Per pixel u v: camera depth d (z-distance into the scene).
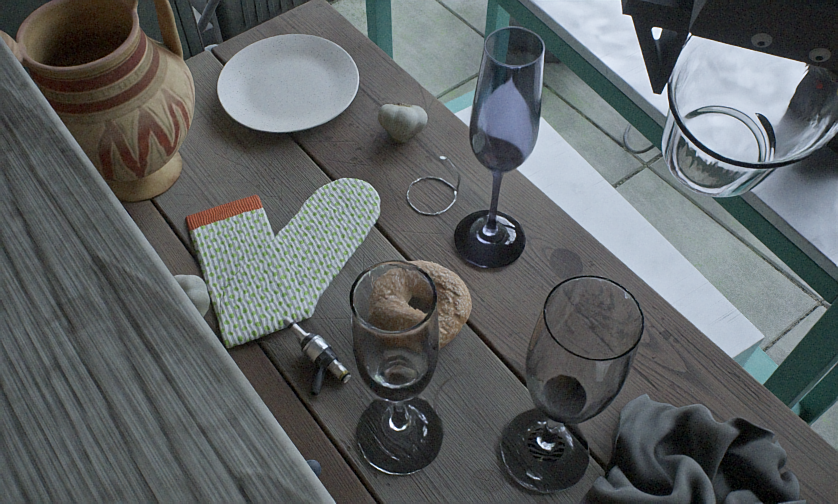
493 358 0.656
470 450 0.611
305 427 0.625
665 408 0.613
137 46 0.643
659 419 0.601
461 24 2.189
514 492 0.592
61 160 0.163
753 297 1.666
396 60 2.111
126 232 0.152
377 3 1.365
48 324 0.141
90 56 0.742
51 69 0.611
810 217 0.756
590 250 0.716
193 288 0.656
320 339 0.648
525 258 0.713
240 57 0.852
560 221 0.736
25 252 0.150
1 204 0.157
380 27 1.411
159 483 0.124
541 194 0.755
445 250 0.720
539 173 1.457
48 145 0.166
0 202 0.157
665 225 1.779
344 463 0.608
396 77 0.852
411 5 2.242
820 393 1.239
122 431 0.129
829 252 0.732
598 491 0.569
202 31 1.862
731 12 0.236
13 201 0.157
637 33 0.360
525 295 0.690
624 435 0.587
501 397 0.636
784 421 0.619
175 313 0.141
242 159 0.789
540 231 0.730
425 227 0.735
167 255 0.724
